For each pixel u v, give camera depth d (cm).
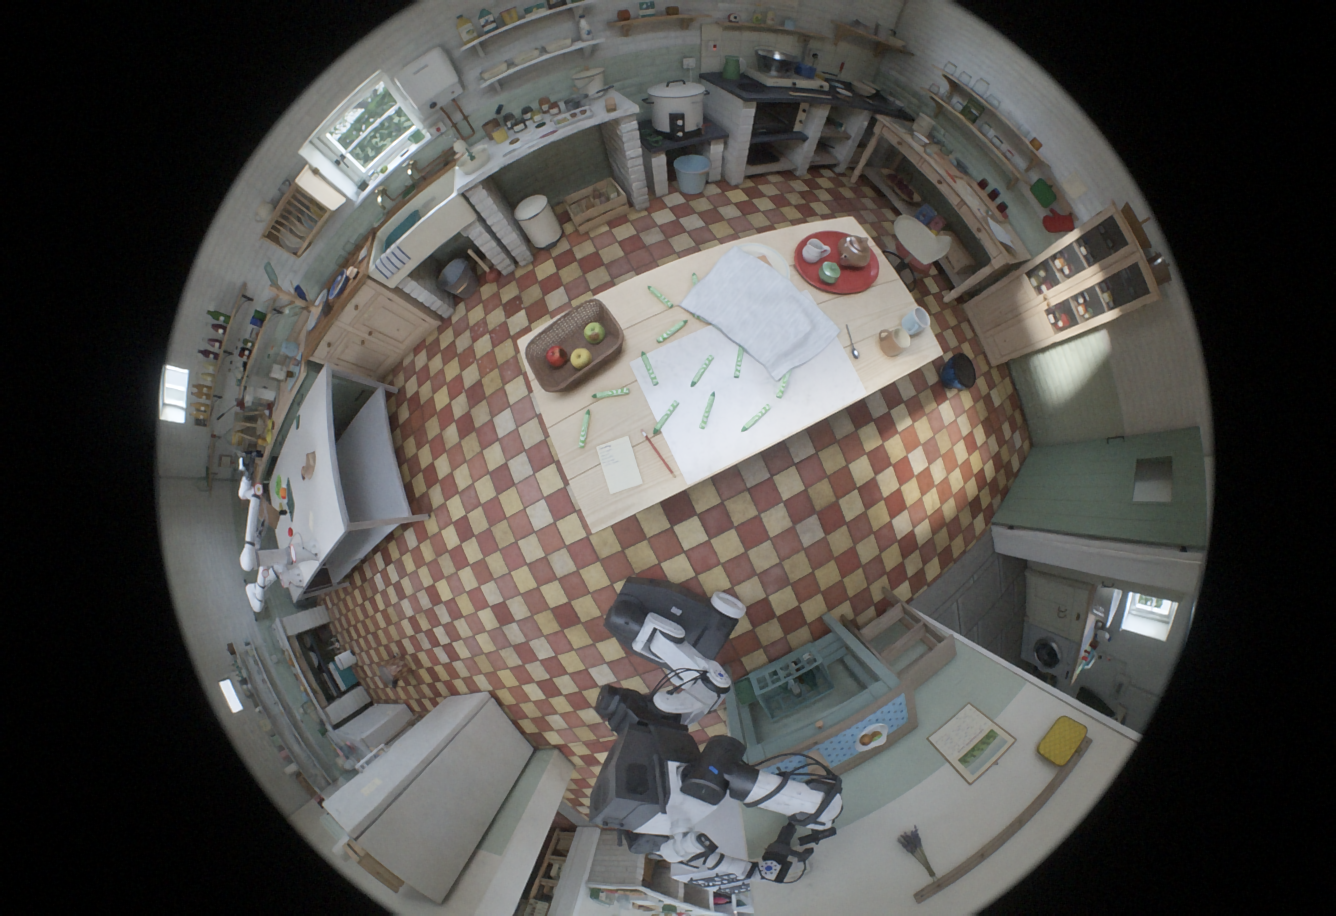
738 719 111.8
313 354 93.5
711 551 166.8
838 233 91.8
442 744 94.1
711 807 42.4
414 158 68.9
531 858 59.4
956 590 162.0
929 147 93.4
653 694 84.9
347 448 150.8
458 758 96.2
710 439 90.7
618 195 168.8
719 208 175.8
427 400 174.0
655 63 79.1
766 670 144.7
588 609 166.4
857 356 90.7
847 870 27.6
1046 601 125.0
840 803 34.8
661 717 75.7
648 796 41.9
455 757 94.9
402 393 174.6
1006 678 61.1
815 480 167.4
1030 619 145.0
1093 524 63.6
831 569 165.1
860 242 80.8
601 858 114.8
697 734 161.5
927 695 89.1
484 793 89.9
